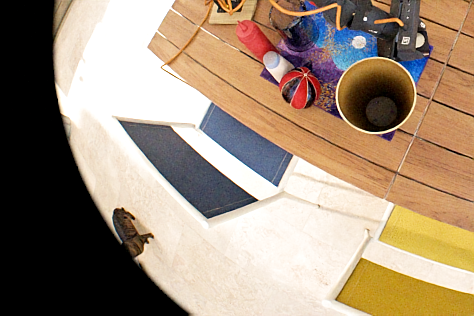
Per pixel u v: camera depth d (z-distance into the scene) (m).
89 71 1.523
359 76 0.652
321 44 0.799
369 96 0.722
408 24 0.641
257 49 0.672
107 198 1.132
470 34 0.810
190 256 1.080
